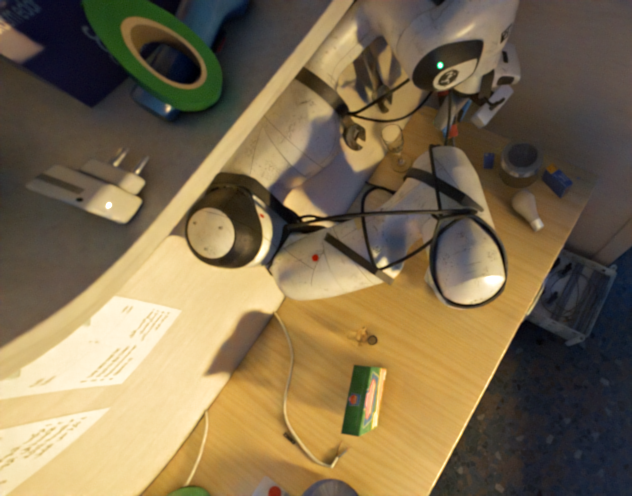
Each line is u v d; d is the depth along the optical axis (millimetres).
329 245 503
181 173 307
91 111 334
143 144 321
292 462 780
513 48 594
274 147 488
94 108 335
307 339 856
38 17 310
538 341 1572
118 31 283
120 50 283
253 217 481
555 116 950
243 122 322
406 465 750
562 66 808
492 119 1094
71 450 619
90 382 568
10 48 308
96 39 326
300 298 544
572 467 1458
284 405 812
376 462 759
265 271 783
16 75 344
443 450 750
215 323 725
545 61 820
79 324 294
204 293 661
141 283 545
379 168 970
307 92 485
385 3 468
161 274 565
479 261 458
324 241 508
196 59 307
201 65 304
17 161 322
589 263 1502
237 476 786
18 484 601
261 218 501
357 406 670
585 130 937
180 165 310
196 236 457
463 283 459
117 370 589
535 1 719
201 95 304
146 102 303
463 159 518
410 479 742
